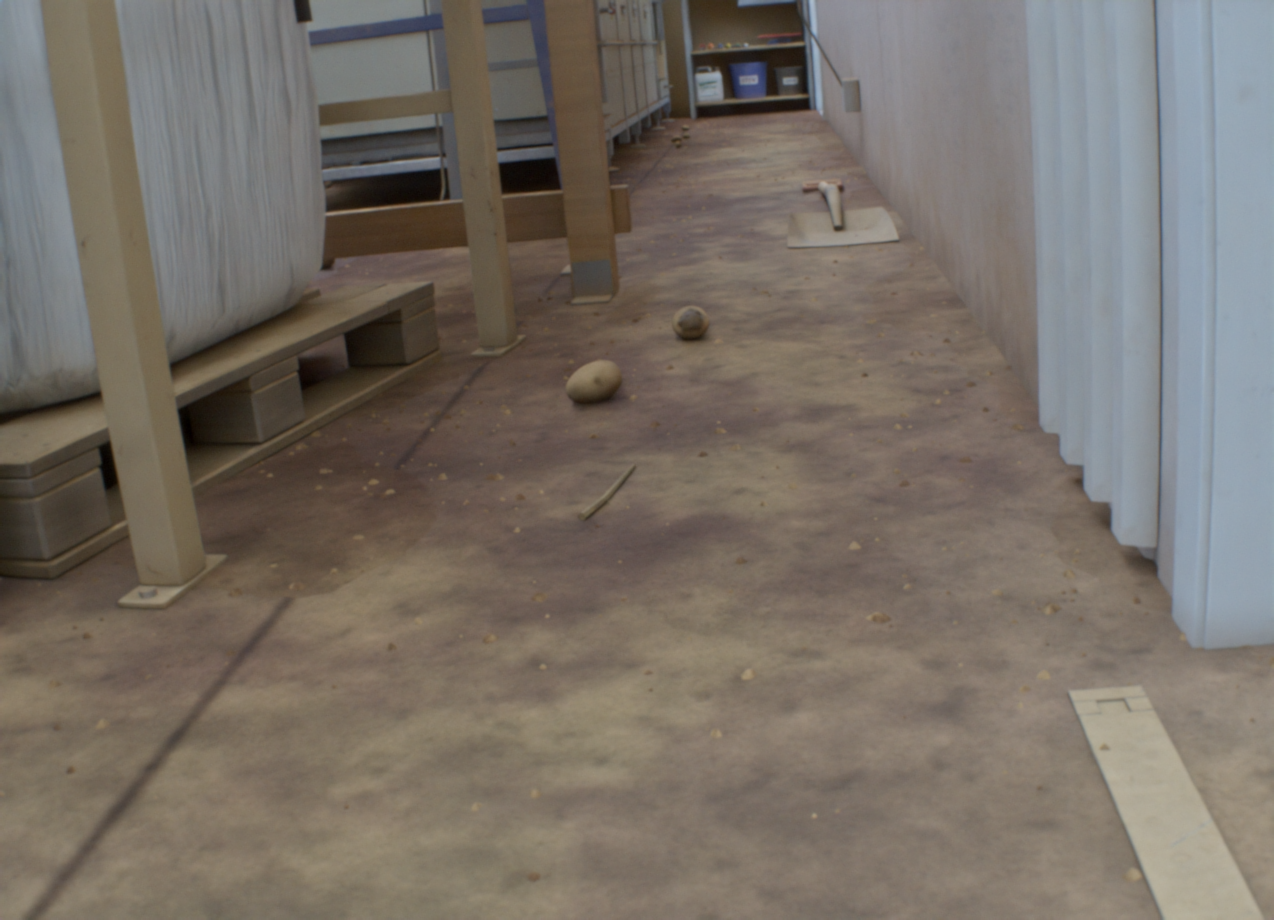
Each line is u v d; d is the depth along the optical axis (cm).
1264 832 82.5
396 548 150.8
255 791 100.9
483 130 235.7
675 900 83.5
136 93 165.8
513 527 154.3
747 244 346.2
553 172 613.3
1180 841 82.6
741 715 106.5
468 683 116.4
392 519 160.1
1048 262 153.9
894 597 125.6
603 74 579.9
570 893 85.2
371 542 152.9
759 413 190.9
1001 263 204.1
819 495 155.2
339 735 108.9
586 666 117.7
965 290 247.8
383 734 108.5
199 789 101.6
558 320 270.5
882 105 398.3
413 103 237.8
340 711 113.1
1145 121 112.2
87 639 132.5
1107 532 135.2
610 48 614.1
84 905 86.8
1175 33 100.7
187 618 135.9
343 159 526.1
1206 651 108.0
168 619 136.0
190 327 183.1
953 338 224.9
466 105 234.9
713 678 113.2
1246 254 98.7
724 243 351.4
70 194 131.7
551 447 184.0
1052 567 128.5
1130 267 116.6
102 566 153.5
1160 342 120.4
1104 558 129.0
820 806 92.5
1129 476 122.0
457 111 235.6
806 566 135.0
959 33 226.8
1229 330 100.5
